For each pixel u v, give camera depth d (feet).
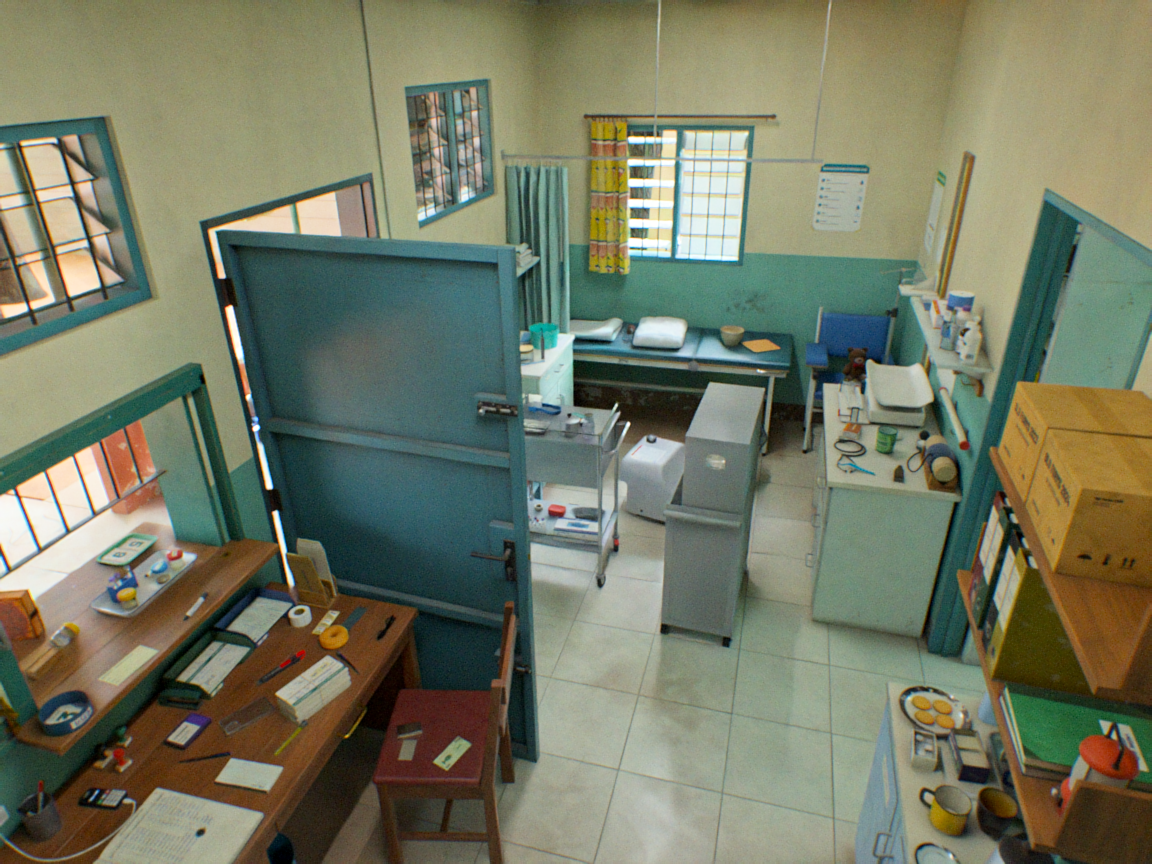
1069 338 9.012
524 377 14.627
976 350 9.865
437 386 7.961
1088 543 4.624
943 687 10.976
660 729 10.390
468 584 9.065
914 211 16.128
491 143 14.998
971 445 10.513
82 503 15.997
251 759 7.040
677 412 19.479
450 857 8.788
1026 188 9.333
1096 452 4.870
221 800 6.656
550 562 13.842
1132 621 4.359
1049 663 5.441
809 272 17.266
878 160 15.894
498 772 9.816
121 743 7.158
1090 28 7.787
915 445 12.050
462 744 8.341
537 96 17.081
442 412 8.086
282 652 8.300
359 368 8.194
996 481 10.152
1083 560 4.680
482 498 8.419
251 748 7.152
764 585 13.136
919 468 11.102
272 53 8.512
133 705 7.590
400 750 8.289
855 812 9.210
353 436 8.494
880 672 11.262
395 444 8.344
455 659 9.720
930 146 15.523
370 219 11.002
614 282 18.639
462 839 8.400
